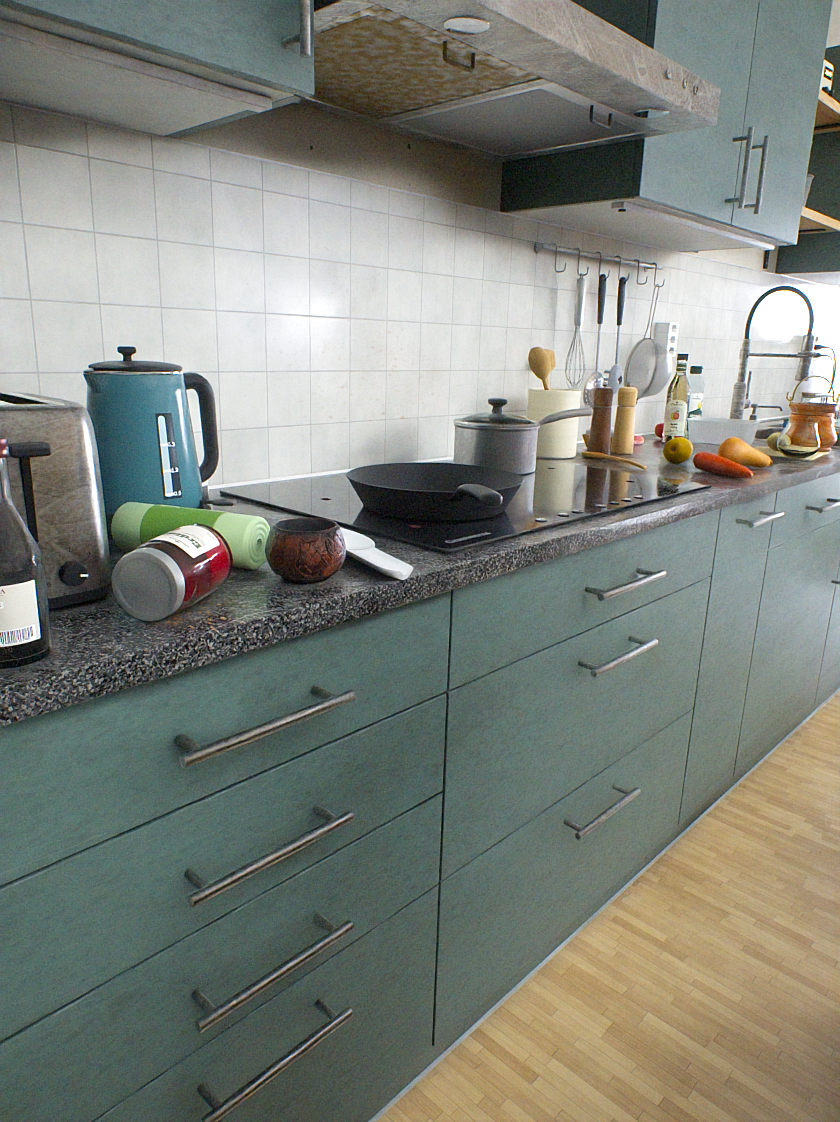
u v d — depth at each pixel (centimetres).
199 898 72.7
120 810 69.6
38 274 110.2
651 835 162.4
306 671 82.4
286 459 148.0
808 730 251.6
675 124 140.8
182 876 76.1
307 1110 98.0
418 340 166.6
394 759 96.1
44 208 109.0
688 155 165.2
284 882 86.7
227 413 136.7
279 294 139.4
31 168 106.8
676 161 162.2
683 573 146.8
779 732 214.9
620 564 128.0
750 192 189.7
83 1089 72.9
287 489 135.3
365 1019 102.9
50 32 79.3
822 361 352.3
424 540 102.8
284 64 93.5
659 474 167.6
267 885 84.8
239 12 88.2
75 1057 71.5
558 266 196.7
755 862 185.5
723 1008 143.9
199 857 77.2
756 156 188.1
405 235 157.9
